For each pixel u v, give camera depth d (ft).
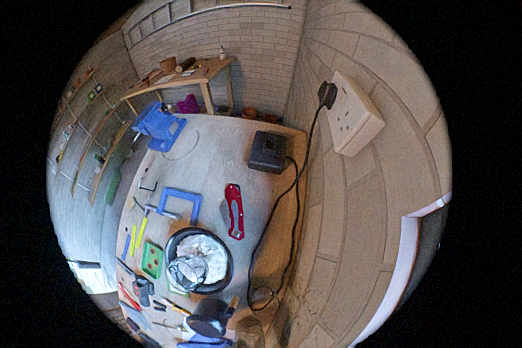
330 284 0.350
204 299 0.616
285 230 0.969
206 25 1.886
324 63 0.858
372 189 0.341
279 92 4.156
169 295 0.630
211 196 1.090
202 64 2.841
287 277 0.785
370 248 0.249
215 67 2.590
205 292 0.554
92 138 2.023
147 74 3.188
